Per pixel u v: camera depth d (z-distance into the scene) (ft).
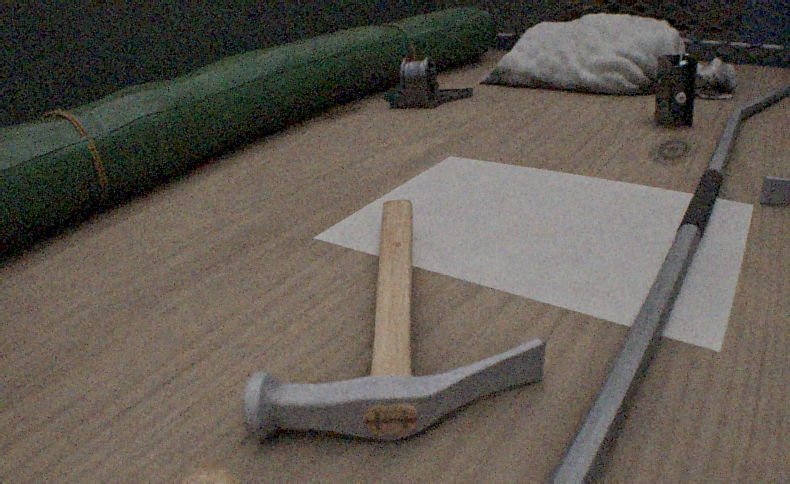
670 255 1.040
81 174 1.596
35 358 1.031
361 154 1.978
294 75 2.341
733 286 0.997
